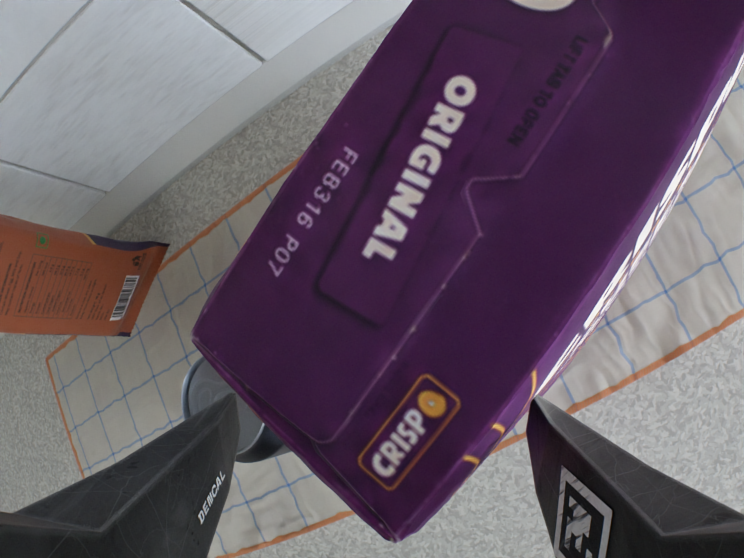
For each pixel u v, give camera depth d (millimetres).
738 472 242
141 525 79
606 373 277
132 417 395
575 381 283
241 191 376
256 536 345
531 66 94
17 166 317
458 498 300
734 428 246
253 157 376
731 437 246
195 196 392
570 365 285
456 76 100
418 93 102
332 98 357
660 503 73
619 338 276
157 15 270
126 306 368
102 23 255
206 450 103
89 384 416
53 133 308
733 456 244
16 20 222
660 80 85
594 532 85
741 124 258
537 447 113
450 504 301
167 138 371
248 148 378
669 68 85
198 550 99
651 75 86
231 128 377
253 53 338
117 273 342
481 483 296
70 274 306
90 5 241
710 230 262
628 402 271
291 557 335
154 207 406
